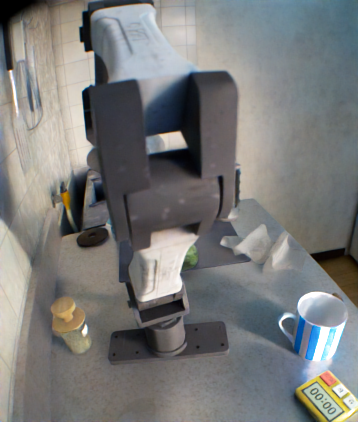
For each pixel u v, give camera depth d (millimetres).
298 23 1062
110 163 178
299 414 461
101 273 715
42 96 743
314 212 1928
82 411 467
